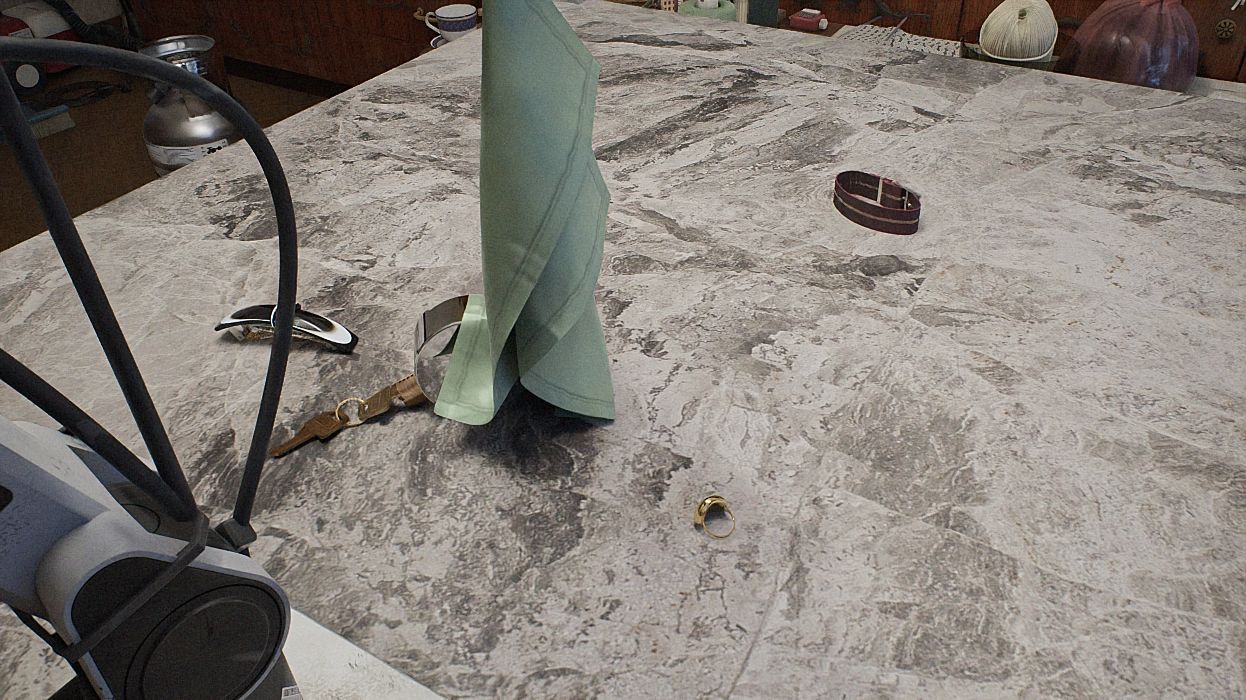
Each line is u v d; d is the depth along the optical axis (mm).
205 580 306
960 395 618
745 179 872
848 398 619
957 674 454
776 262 756
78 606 276
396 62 2700
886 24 1921
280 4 2825
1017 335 668
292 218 337
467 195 864
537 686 456
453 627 485
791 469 569
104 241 817
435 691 456
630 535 531
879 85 1041
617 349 670
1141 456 568
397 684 450
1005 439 584
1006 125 948
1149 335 664
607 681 457
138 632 295
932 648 466
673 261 762
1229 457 565
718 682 455
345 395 638
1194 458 565
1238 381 621
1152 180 846
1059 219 796
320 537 537
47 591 279
